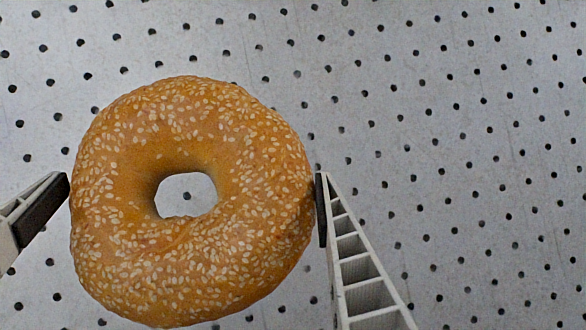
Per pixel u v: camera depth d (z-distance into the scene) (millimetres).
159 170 158
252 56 348
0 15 318
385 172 363
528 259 382
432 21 375
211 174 158
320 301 350
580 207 393
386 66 367
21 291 313
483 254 375
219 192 155
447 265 369
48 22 324
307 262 349
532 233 384
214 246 140
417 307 363
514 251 380
